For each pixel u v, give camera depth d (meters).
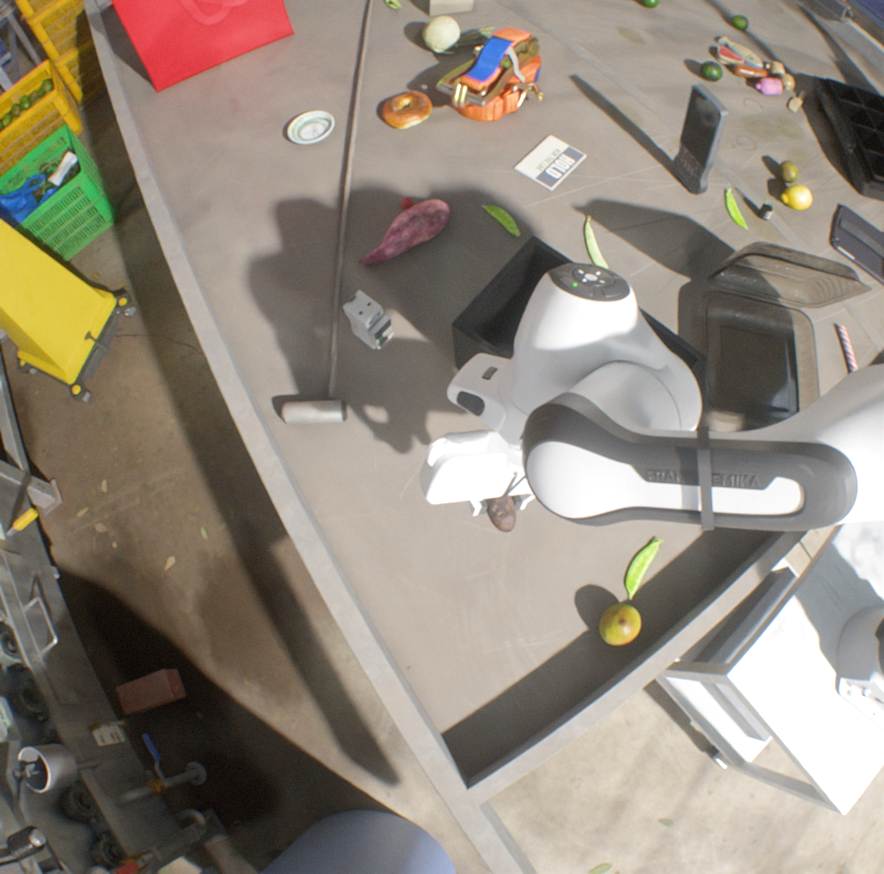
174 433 1.727
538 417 0.448
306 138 1.116
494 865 0.650
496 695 0.789
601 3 1.239
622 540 0.841
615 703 0.708
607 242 0.995
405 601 0.839
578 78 1.137
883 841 1.145
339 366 0.958
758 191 1.017
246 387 0.909
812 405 0.345
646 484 0.397
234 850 1.335
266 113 1.169
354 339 0.971
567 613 0.816
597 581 0.826
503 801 1.350
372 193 1.064
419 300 0.984
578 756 1.371
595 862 1.270
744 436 0.357
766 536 0.821
